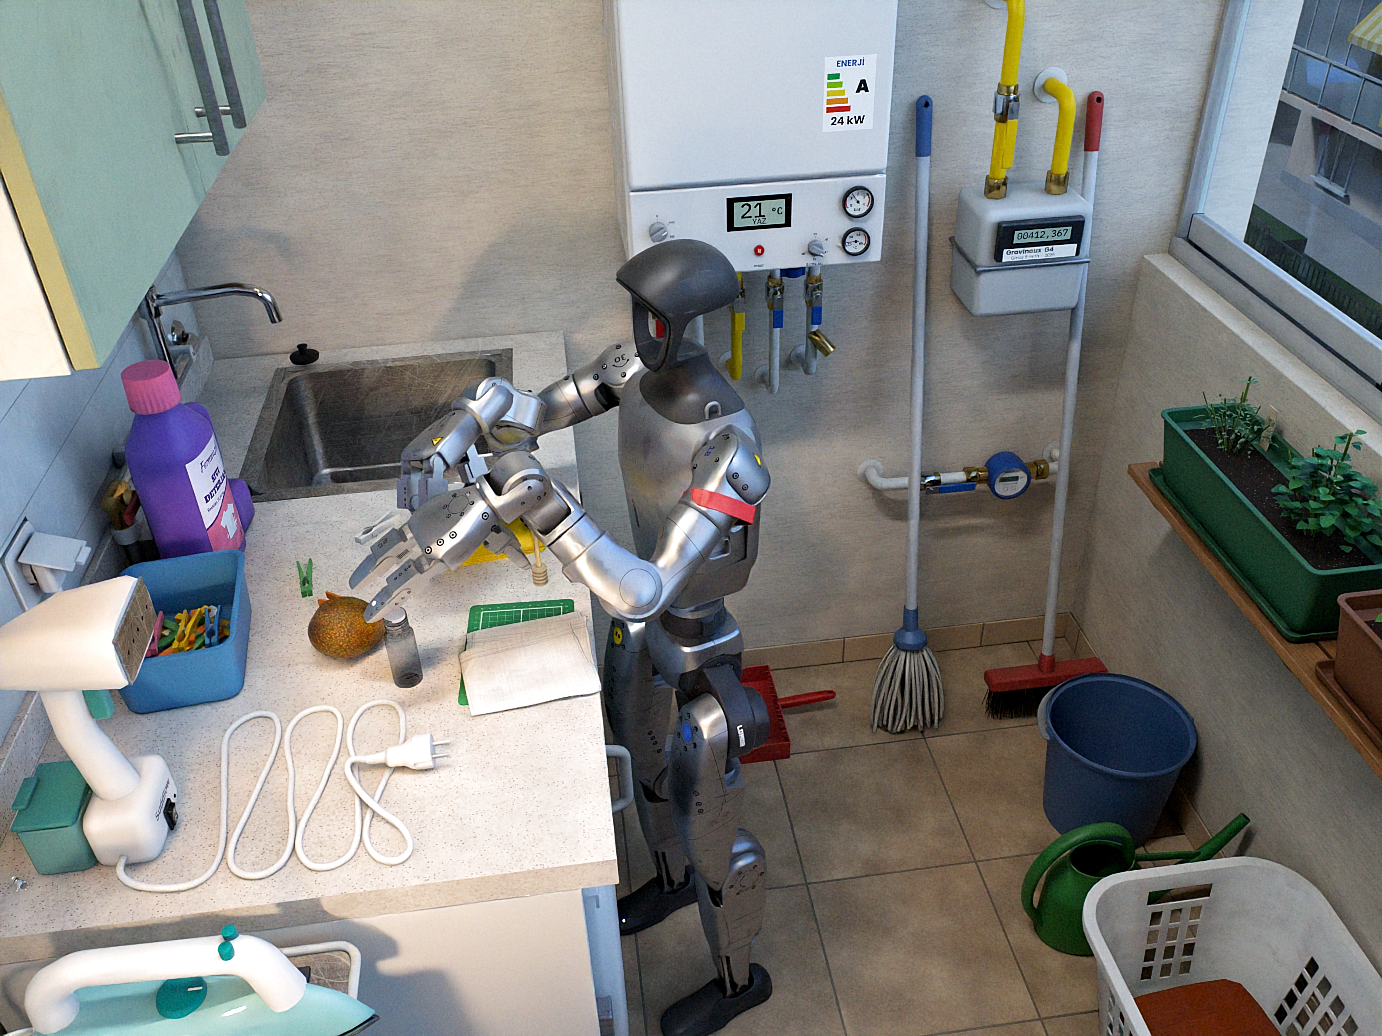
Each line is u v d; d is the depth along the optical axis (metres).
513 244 2.050
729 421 1.403
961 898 2.169
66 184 0.772
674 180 1.719
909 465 2.275
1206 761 2.184
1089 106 2.035
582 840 1.174
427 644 1.428
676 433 1.406
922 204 2.059
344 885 1.136
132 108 0.912
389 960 1.193
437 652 1.415
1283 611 1.649
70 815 1.124
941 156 2.067
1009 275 2.038
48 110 0.756
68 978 0.956
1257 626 1.673
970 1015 1.976
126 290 0.861
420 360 2.053
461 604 1.490
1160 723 2.271
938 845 2.271
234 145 1.202
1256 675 1.990
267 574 1.553
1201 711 2.184
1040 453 2.461
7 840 1.193
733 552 1.503
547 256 2.071
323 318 2.079
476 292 2.091
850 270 2.166
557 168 1.986
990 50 1.974
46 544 1.321
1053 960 2.058
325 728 1.313
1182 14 1.985
